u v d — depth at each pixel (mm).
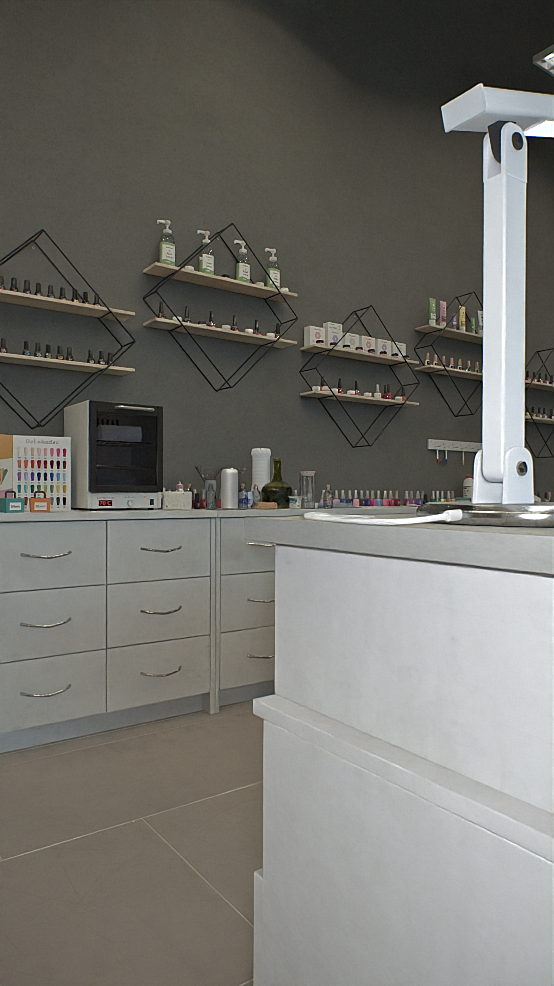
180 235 2849
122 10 2690
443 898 488
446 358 3857
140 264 2743
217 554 2451
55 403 2543
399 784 524
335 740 587
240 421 3033
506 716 477
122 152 2694
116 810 1699
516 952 438
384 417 3568
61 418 2557
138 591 2270
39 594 2076
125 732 2251
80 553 2151
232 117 2997
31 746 2123
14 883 1381
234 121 3004
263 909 679
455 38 3884
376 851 545
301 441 3240
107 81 2655
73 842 1543
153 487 2422
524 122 584
